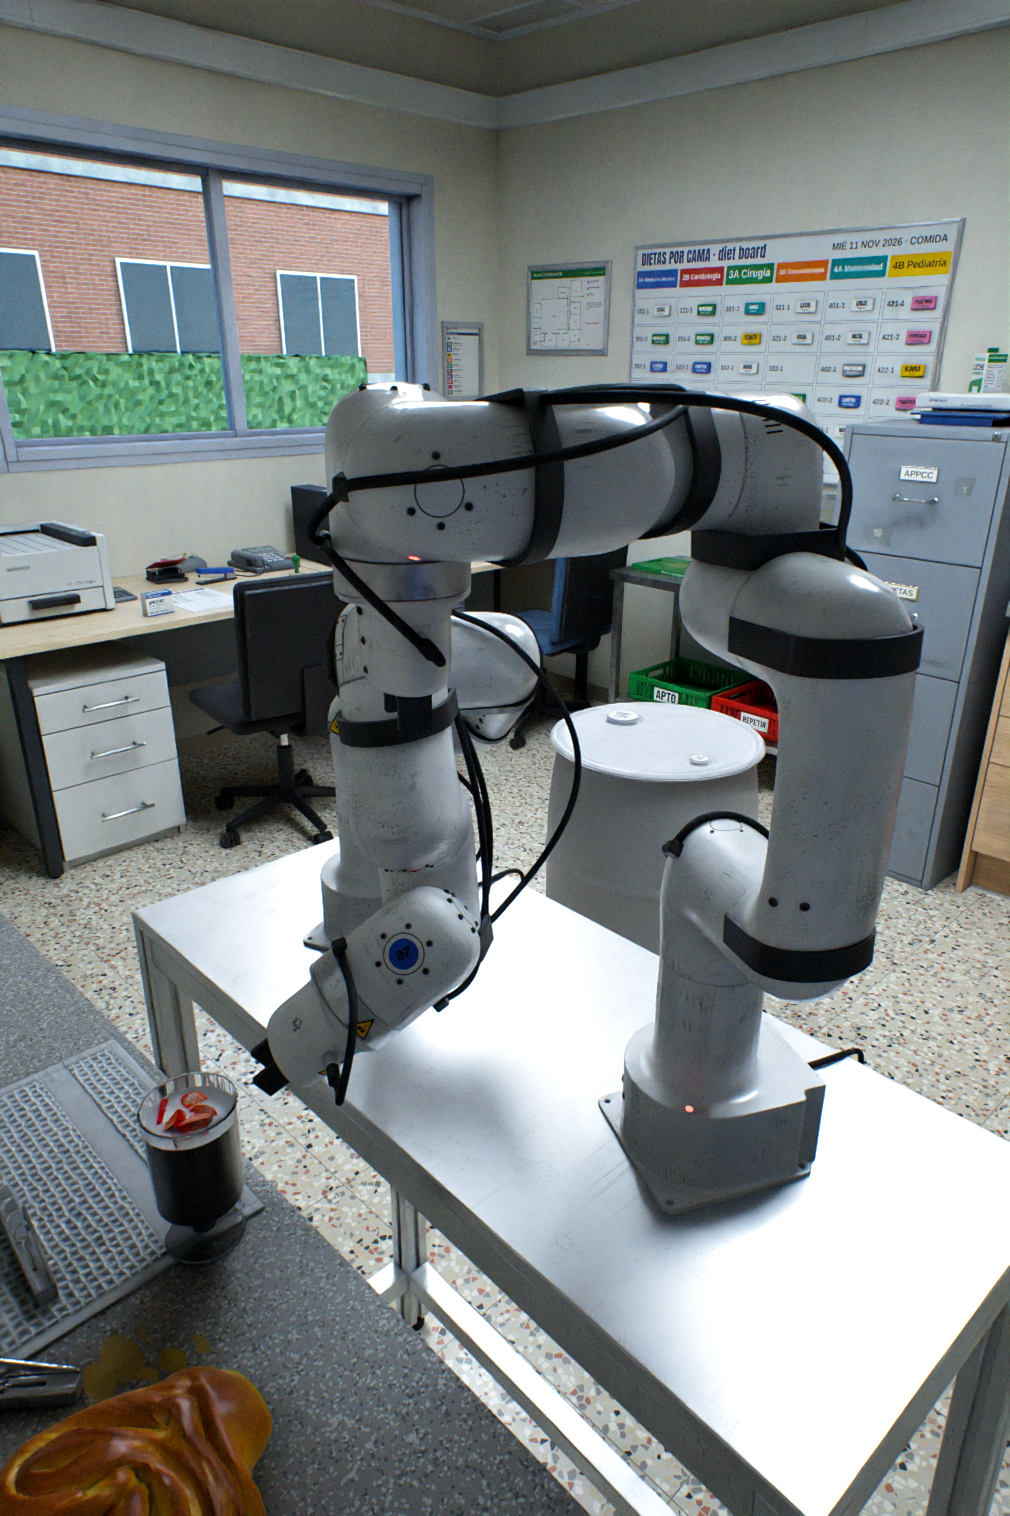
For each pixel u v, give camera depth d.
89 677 3.011
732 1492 0.610
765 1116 0.750
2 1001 1.033
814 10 3.267
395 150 3.966
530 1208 0.755
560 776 2.194
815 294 3.476
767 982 0.626
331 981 0.687
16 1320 0.699
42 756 2.999
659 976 0.762
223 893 1.183
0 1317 0.701
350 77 3.710
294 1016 0.701
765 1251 0.723
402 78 3.853
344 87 3.704
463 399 4.518
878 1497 1.473
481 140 4.228
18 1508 0.548
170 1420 0.594
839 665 0.533
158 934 1.101
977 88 3.004
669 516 0.579
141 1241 0.757
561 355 4.335
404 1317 1.699
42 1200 0.793
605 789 2.082
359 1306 0.710
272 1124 2.138
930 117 3.108
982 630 2.785
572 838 2.170
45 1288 0.705
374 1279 1.627
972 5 2.921
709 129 3.612
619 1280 0.699
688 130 3.669
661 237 3.855
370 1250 1.845
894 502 2.833
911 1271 0.710
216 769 3.915
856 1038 2.421
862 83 3.219
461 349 4.446
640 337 4.019
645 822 2.064
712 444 0.557
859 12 3.176
